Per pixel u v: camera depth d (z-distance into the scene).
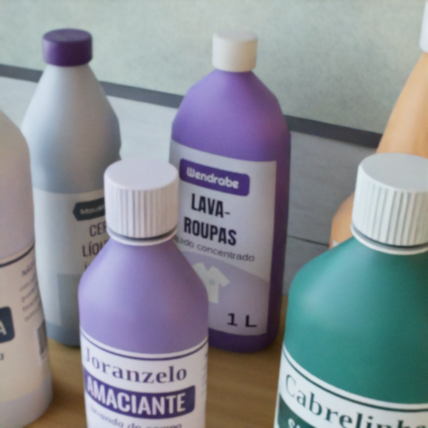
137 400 0.493
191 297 0.468
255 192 0.588
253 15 0.628
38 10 0.690
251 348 0.662
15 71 0.726
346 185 0.675
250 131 0.569
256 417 0.607
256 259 0.617
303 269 0.444
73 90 0.559
